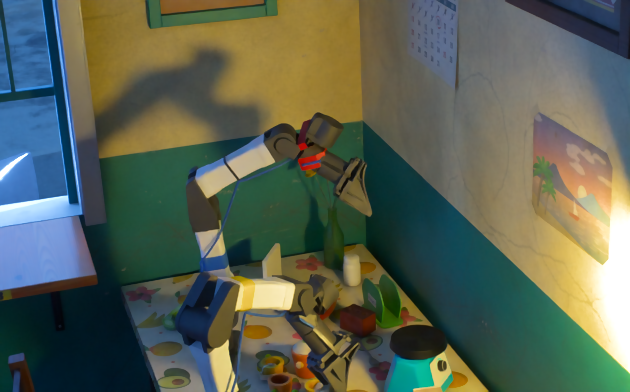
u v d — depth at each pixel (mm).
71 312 3356
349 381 2802
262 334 3022
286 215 3437
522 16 2314
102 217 3187
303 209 3446
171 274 3401
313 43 3270
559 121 2232
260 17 3200
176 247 3375
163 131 3239
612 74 2020
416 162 3018
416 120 2971
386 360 2880
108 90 3154
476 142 2627
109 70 3136
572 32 2098
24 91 3176
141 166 3258
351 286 3238
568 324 2327
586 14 2064
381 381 2795
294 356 2796
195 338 2287
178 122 3242
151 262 3370
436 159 2879
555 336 2392
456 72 2676
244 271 3350
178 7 3122
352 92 3356
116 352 3442
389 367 2850
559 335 2374
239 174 2732
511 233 2522
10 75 3156
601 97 2067
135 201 3290
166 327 3070
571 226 2249
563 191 2258
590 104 2109
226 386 2361
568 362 2353
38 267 2970
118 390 3489
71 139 3211
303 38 3257
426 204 2995
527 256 2462
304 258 3408
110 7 3076
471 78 2600
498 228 2584
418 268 3128
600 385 2237
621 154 2032
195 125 3259
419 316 3070
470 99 2623
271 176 3379
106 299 3372
